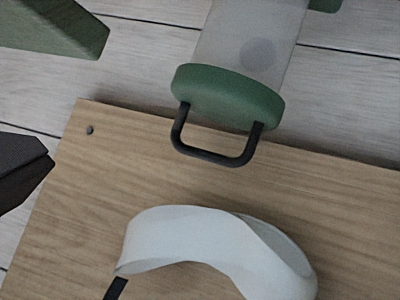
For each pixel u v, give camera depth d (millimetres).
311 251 523
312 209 533
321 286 511
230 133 585
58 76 718
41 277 618
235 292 537
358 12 597
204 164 586
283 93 601
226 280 544
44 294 611
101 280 591
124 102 671
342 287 504
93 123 650
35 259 627
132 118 633
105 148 635
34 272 623
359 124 563
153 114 652
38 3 315
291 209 540
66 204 633
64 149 654
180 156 598
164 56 669
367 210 515
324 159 542
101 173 627
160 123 618
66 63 719
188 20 671
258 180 560
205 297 546
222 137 587
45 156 91
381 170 520
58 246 621
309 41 607
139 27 694
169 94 652
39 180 92
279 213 543
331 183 533
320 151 570
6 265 667
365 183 522
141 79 671
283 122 592
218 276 547
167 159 603
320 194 534
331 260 514
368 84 571
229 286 541
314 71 596
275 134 592
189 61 654
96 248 604
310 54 603
